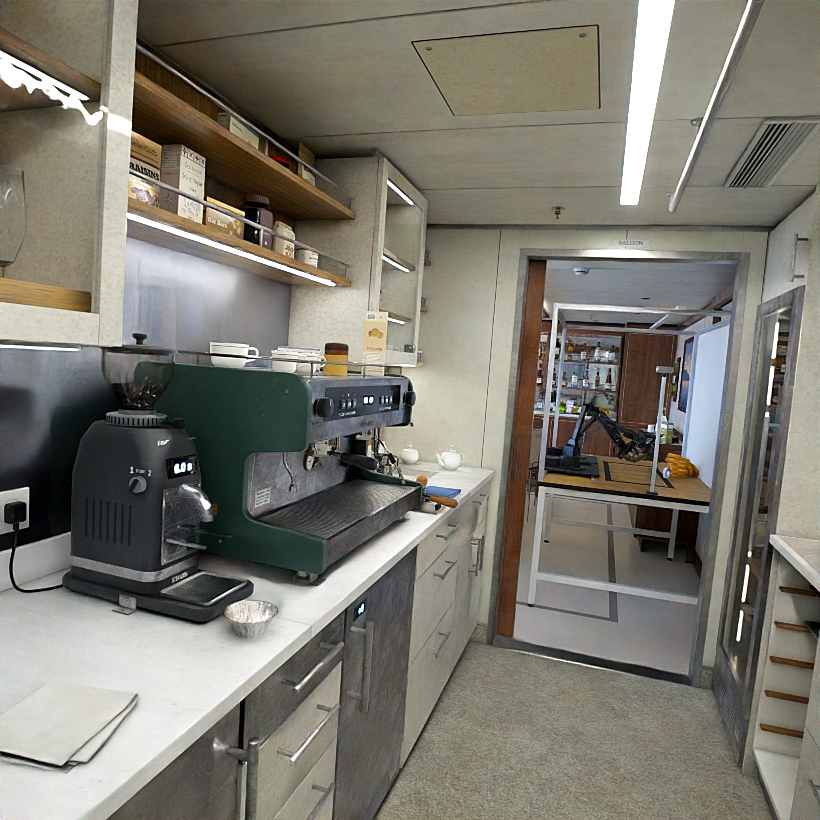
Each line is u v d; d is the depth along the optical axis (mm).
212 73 1542
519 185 2311
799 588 2068
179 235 1332
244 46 1393
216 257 1617
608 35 1237
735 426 2686
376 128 1844
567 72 1403
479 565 2789
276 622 1130
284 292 2097
